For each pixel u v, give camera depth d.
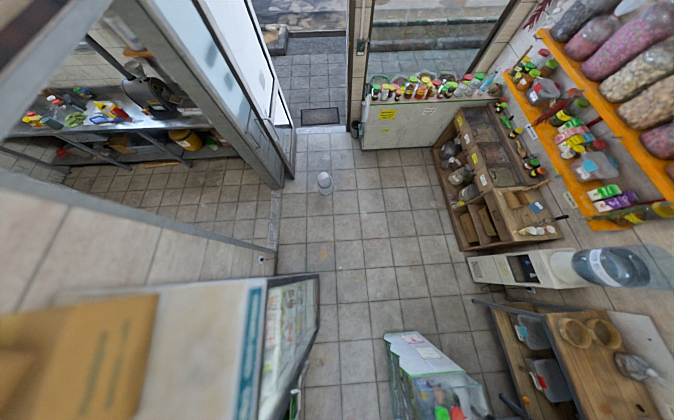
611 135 1.307
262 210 2.626
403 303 2.186
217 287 0.561
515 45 1.946
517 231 1.641
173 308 0.540
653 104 1.007
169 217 2.586
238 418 0.487
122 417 0.423
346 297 2.210
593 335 1.284
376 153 3.003
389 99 2.133
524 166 1.817
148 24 0.918
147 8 0.869
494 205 1.814
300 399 1.824
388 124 2.435
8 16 0.505
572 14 1.317
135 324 0.478
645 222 1.183
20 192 0.506
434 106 2.206
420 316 2.137
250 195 2.715
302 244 2.447
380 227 2.534
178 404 0.461
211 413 0.454
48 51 0.571
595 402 1.182
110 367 0.416
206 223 2.554
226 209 2.632
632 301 1.256
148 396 0.466
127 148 2.599
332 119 3.264
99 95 2.254
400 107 2.188
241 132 1.648
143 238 0.815
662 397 1.147
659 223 1.131
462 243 2.363
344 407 1.841
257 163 2.105
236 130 1.629
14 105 0.504
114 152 2.760
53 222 0.562
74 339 0.370
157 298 0.543
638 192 1.204
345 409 1.835
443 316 2.137
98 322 0.409
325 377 1.929
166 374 0.483
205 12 0.997
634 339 1.245
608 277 1.132
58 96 2.178
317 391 1.887
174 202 2.672
